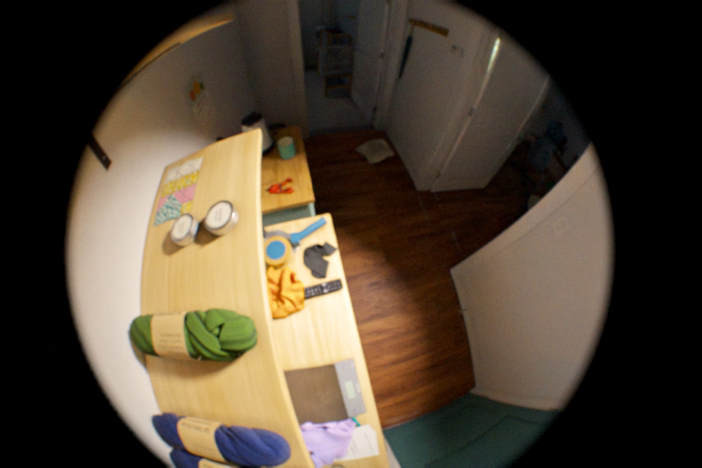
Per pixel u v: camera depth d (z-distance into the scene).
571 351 0.417
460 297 1.615
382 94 1.884
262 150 1.008
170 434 0.132
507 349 1.010
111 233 0.205
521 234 0.858
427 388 1.359
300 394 0.584
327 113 2.531
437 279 1.704
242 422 0.210
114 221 0.214
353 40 2.137
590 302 0.347
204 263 0.301
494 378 1.106
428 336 1.527
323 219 0.819
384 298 1.644
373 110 2.224
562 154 2.653
